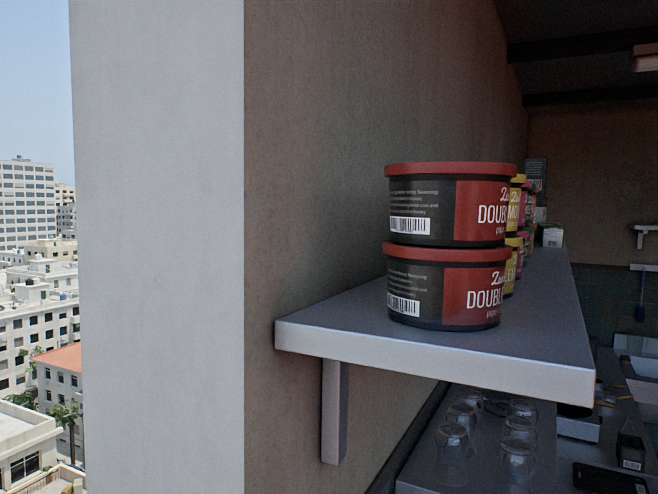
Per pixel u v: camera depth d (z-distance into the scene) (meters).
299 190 0.406
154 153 0.376
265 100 0.352
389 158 0.618
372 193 0.568
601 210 2.991
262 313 0.365
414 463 0.765
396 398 0.713
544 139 3.107
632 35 1.591
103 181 0.406
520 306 0.437
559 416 1.835
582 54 1.695
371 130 0.553
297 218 0.406
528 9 1.453
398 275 0.364
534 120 3.124
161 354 0.391
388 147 0.611
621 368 2.643
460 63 1.001
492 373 0.299
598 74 2.158
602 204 2.986
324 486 0.491
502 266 0.355
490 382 0.300
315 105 0.424
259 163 0.350
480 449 0.812
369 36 0.530
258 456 0.372
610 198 2.963
